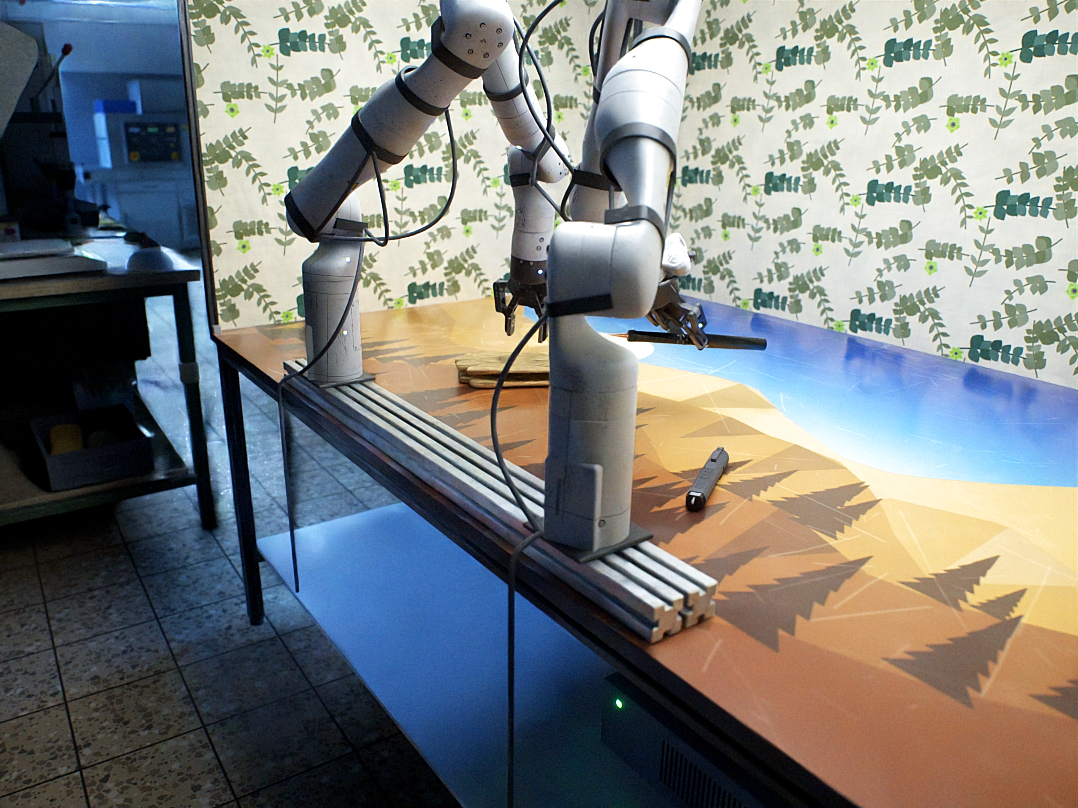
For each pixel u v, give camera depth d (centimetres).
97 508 278.6
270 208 192.8
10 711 180.6
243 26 178.4
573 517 85.8
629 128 83.2
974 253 172.8
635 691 137.1
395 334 192.2
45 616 216.5
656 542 97.8
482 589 192.2
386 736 177.3
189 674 195.5
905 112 179.5
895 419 141.4
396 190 210.3
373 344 183.1
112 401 286.5
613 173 87.4
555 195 239.6
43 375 355.1
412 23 200.6
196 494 291.1
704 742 125.6
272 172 190.8
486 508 101.3
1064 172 155.5
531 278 145.8
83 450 241.9
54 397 324.7
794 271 211.4
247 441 340.7
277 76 185.5
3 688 187.9
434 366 167.3
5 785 159.8
